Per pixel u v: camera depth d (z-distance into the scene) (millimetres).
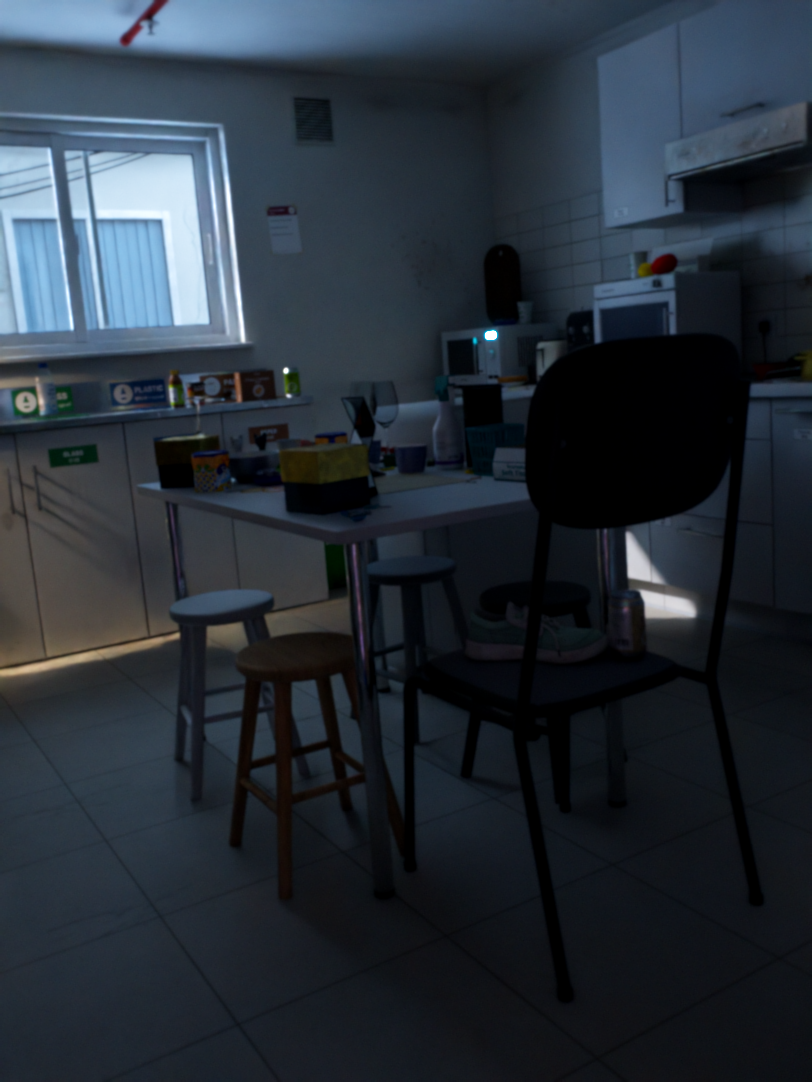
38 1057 1564
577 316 4337
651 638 3502
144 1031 1607
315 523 1853
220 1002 1666
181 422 3987
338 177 4741
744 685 2966
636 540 3837
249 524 4183
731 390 1650
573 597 2340
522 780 1609
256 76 4483
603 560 2159
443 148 5020
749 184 3845
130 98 4211
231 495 2368
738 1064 1433
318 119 4657
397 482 2354
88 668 3670
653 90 3751
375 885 1949
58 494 3770
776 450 3223
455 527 2991
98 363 4257
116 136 4305
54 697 3360
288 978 1717
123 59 4173
